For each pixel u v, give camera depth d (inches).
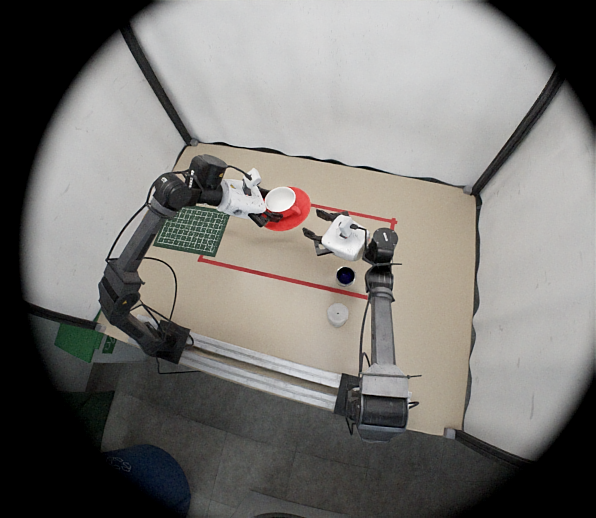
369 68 30.62
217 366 33.79
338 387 32.44
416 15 23.33
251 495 50.57
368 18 25.23
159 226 20.83
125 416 59.40
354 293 38.53
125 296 21.32
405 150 40.75
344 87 33.59
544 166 26.75
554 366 19.43
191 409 60.27
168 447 56.78
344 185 45.85
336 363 35.00
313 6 25.36
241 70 35.14
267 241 42.23
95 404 53.77
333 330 36.65
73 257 33.18
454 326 36.22
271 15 26.99
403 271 39.56
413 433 56.95
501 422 24.44
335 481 53.70
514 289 29.42
